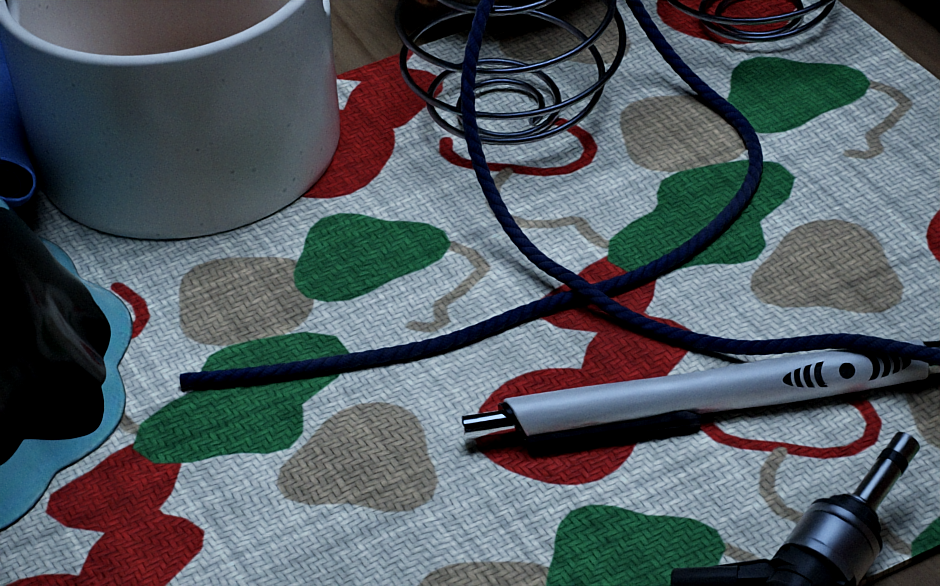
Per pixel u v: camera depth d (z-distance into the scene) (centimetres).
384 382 69.8
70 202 75.6
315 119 75.6
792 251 73.0
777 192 75.2
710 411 67.5
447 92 80.2
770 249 73.2
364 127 79.0
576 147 77.5
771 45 81.0
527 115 74.9
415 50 75.2
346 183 76.9
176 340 71.7
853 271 72.2
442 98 80.0
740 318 70.9
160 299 73.2
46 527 66.2
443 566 64.2
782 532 64.4
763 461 66.4
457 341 70.5
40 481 67.3
